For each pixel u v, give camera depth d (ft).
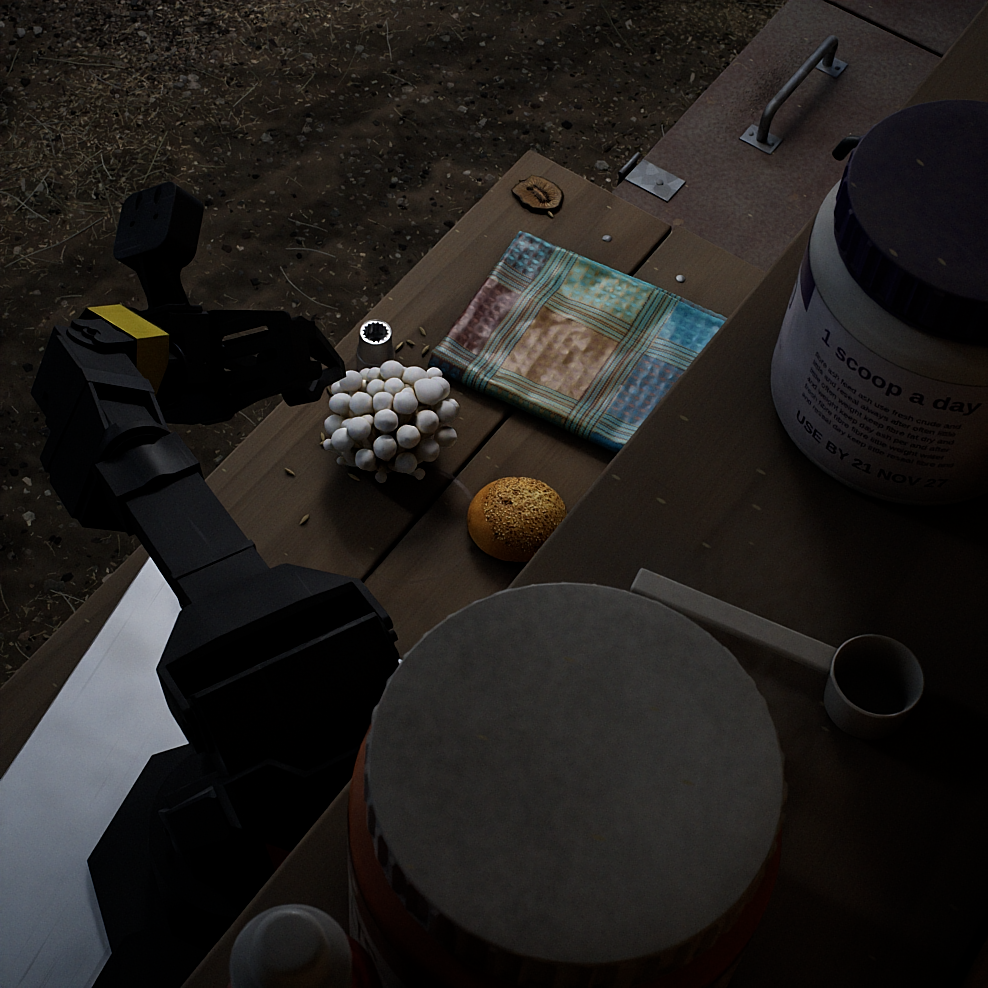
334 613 2.668
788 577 2.483
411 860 1.697
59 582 7.684
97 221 8.858
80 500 3.060
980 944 2.232
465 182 9.162
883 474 2.499
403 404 4.318
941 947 2.192
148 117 9.290
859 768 2.323
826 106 5.935
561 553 2.484
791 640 2.341
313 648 2.537
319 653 2.538
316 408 4.630
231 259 8.778
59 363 3.186
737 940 1.780
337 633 2.550
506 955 1.673
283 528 4.416
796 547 2.512
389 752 1.759
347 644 2.552
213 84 9.456
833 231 2.382
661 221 5.073
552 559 2.477
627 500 2.541
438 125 9.383
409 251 8.875
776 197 5.686
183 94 9.401
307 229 8.918
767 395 2.663
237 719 2.491
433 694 1.798
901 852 2.260
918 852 2.261
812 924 2.199
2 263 8.675
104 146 9.148
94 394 3.068
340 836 2.228
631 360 4.729
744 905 1.714
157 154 9.146
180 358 3.430
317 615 2.653
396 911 1.770
